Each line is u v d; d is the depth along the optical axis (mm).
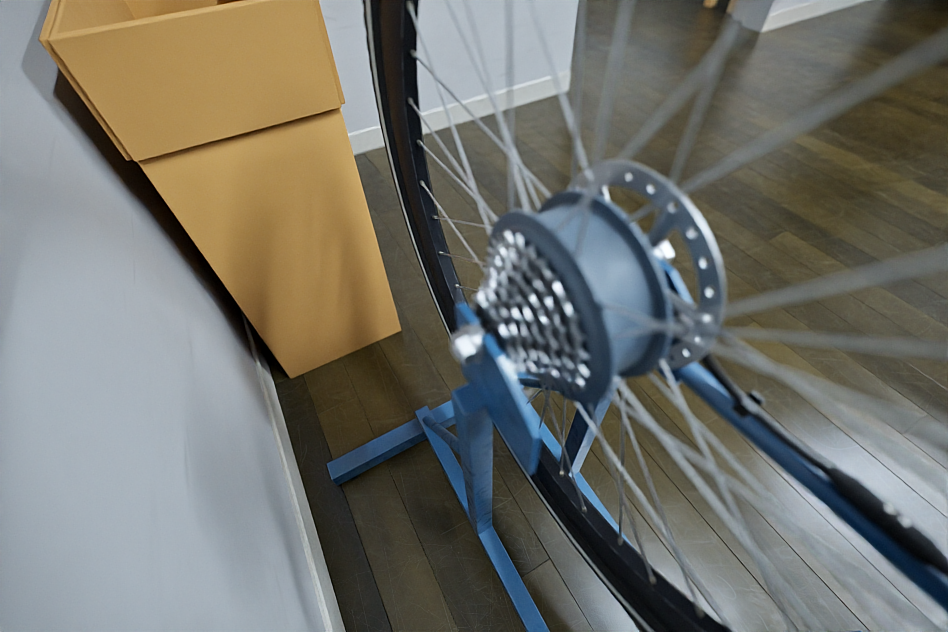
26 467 220
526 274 255
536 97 1642
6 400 226
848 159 1312
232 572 379
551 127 1506
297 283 721
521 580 578
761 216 1153
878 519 251
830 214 1148
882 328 903
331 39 1186
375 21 363
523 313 258
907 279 989
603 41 2017
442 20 1295
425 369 878
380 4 347
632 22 2170
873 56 1797
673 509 690
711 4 2254
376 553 664
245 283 672
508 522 686
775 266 1031
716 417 788
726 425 777
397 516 698
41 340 272
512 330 259
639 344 257
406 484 730
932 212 1138
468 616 608
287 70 500
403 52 365
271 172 577
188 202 551
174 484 350
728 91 1637
